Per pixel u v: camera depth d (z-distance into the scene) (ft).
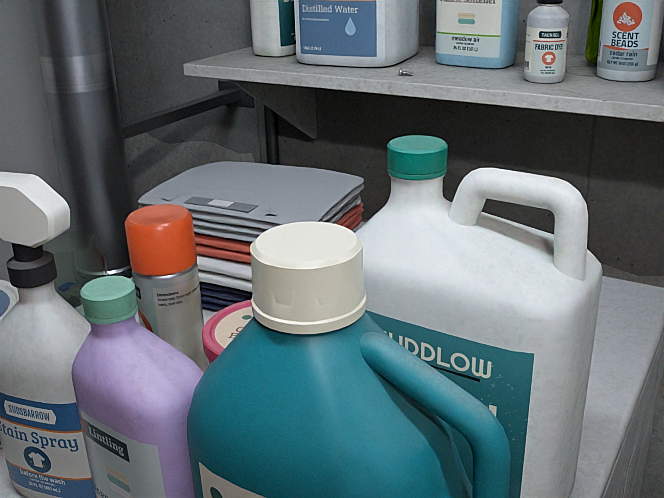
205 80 4.731
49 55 3.389
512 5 3.140
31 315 1.924
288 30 3.628
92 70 3.438
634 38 2.846
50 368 1.922
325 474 1.362
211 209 2.968
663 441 4.009
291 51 3.682
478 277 1.724
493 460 1.374
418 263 1.800
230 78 3.467
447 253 1.787
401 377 1.395
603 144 3.613
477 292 1.709
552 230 3.907
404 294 1.816
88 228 3.711
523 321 1.670
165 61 4.843
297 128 4.198
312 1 3.293
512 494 1.863
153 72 4.931
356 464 1.359
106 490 1.881
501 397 1.766
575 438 1.977
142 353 1.740
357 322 1.443
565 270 1.742
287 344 1.396
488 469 1.383
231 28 4.485
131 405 1.672
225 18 4.481
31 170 3.950
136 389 1.676
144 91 5.033
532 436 1.781
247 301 2.443
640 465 3.316
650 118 2.592
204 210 2.974
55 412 1.974
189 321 2.480
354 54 3.305
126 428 1.709
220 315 2.365
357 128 4.289
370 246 1.883
